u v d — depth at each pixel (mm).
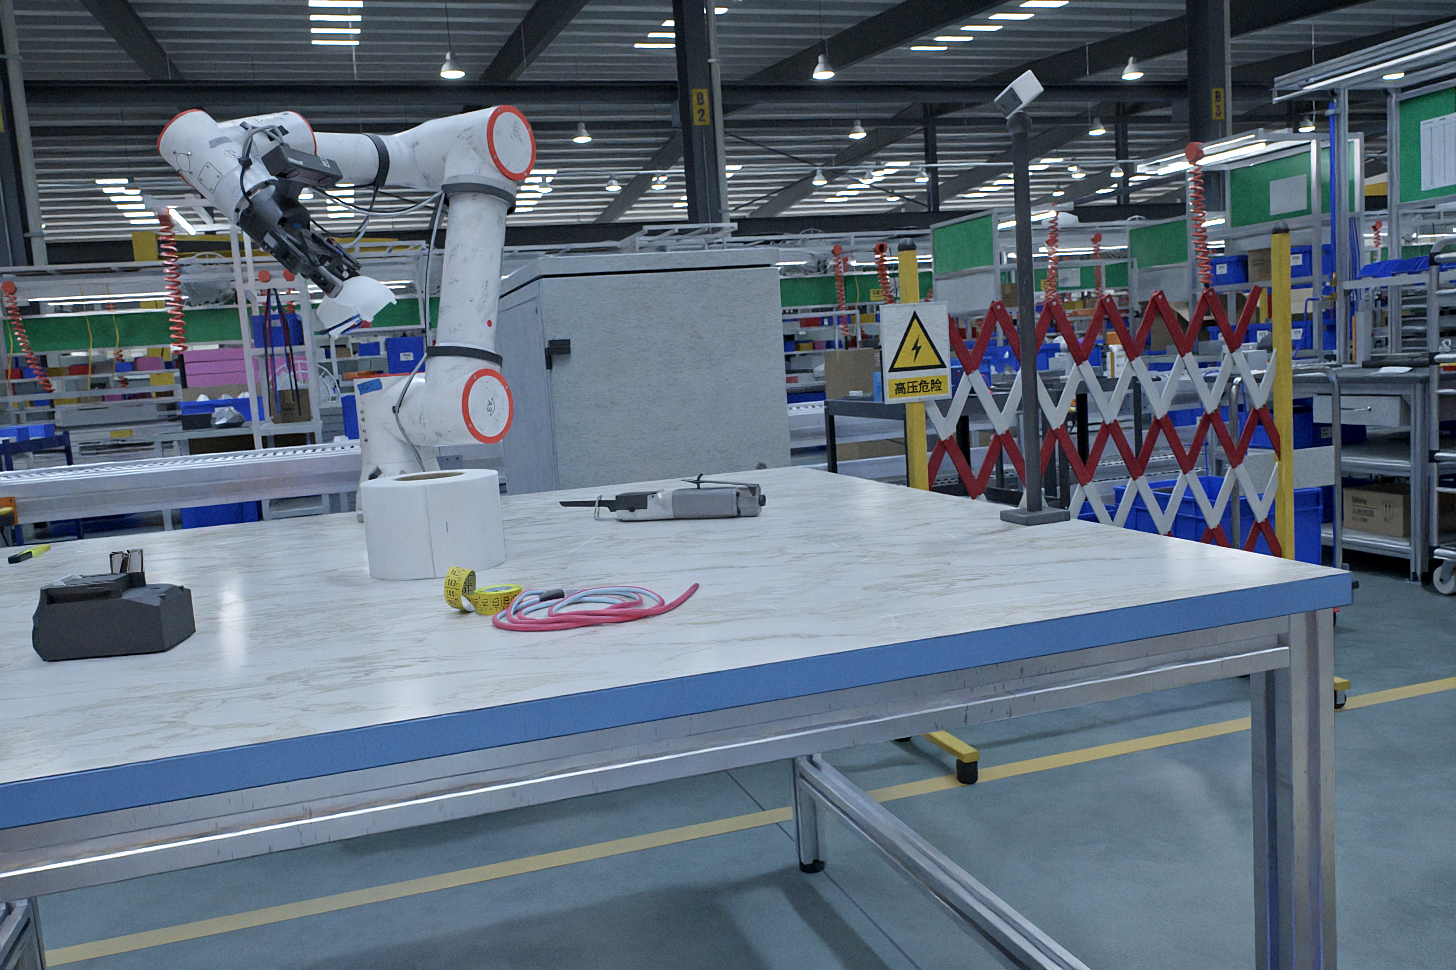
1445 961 1813
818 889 2200
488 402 1824
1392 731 2804
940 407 3385
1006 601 995
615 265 2815
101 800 725
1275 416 3064
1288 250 2998
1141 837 2324
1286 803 1037
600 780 833
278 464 4181
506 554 1433
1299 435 4821
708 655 887
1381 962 1822
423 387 1825
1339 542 3672
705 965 1956
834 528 1454
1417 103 5200
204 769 742
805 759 2242
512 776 825
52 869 729
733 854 2380
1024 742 2907
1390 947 1863
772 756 873
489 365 1832
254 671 938
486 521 1335
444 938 2113
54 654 1020
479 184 1838
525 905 2220
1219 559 1105
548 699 806
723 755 861
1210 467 5203
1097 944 1935
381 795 798
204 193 1484
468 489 1312
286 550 1601
